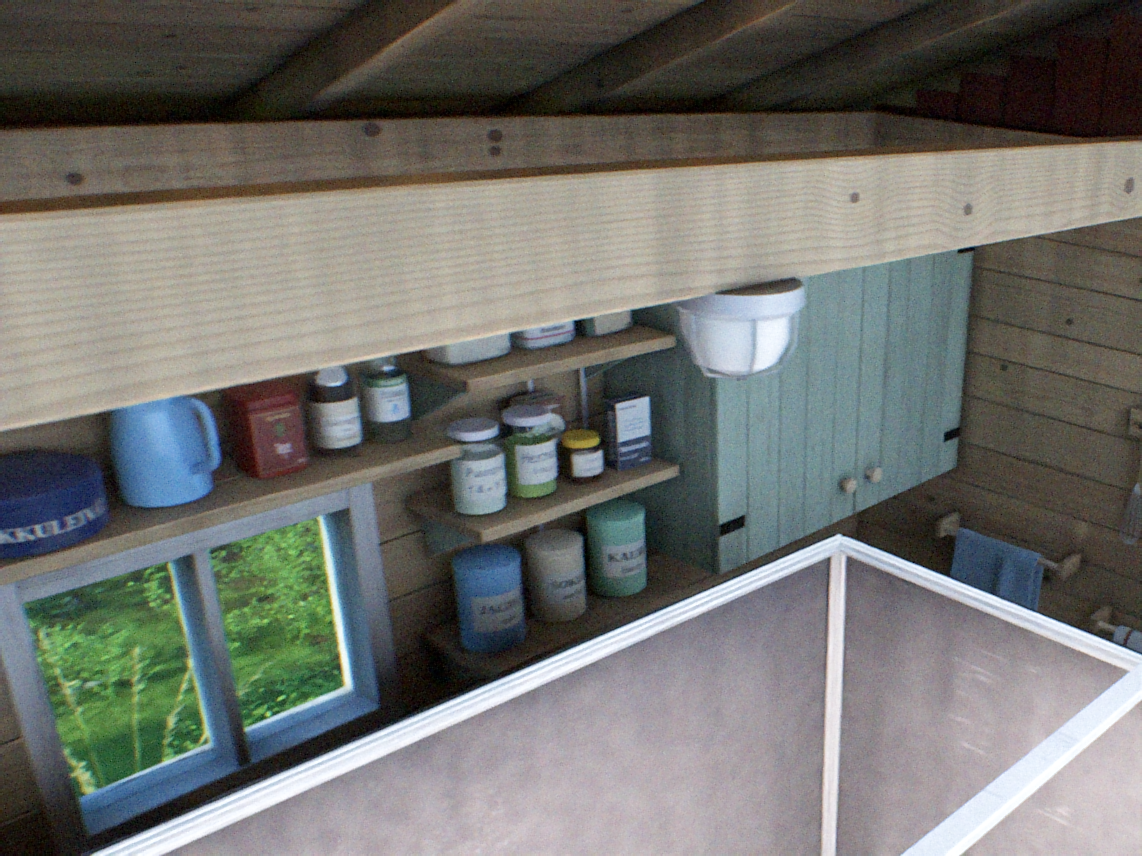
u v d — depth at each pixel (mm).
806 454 2349
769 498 2285
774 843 1945
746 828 1872
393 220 652
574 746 1505
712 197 859
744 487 2211
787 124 2484
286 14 1488
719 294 892
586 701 1501
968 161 1137
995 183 1191
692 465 2168
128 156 1454
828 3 2082
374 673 1978
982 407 2804
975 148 1162
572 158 2041
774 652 1800
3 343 508
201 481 1508
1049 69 2506
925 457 2747
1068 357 2631
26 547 1320
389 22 1501
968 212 1163
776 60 2422
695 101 2627
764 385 2178
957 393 2792
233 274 585
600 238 782
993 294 2694
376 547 1915
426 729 1280
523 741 1428
